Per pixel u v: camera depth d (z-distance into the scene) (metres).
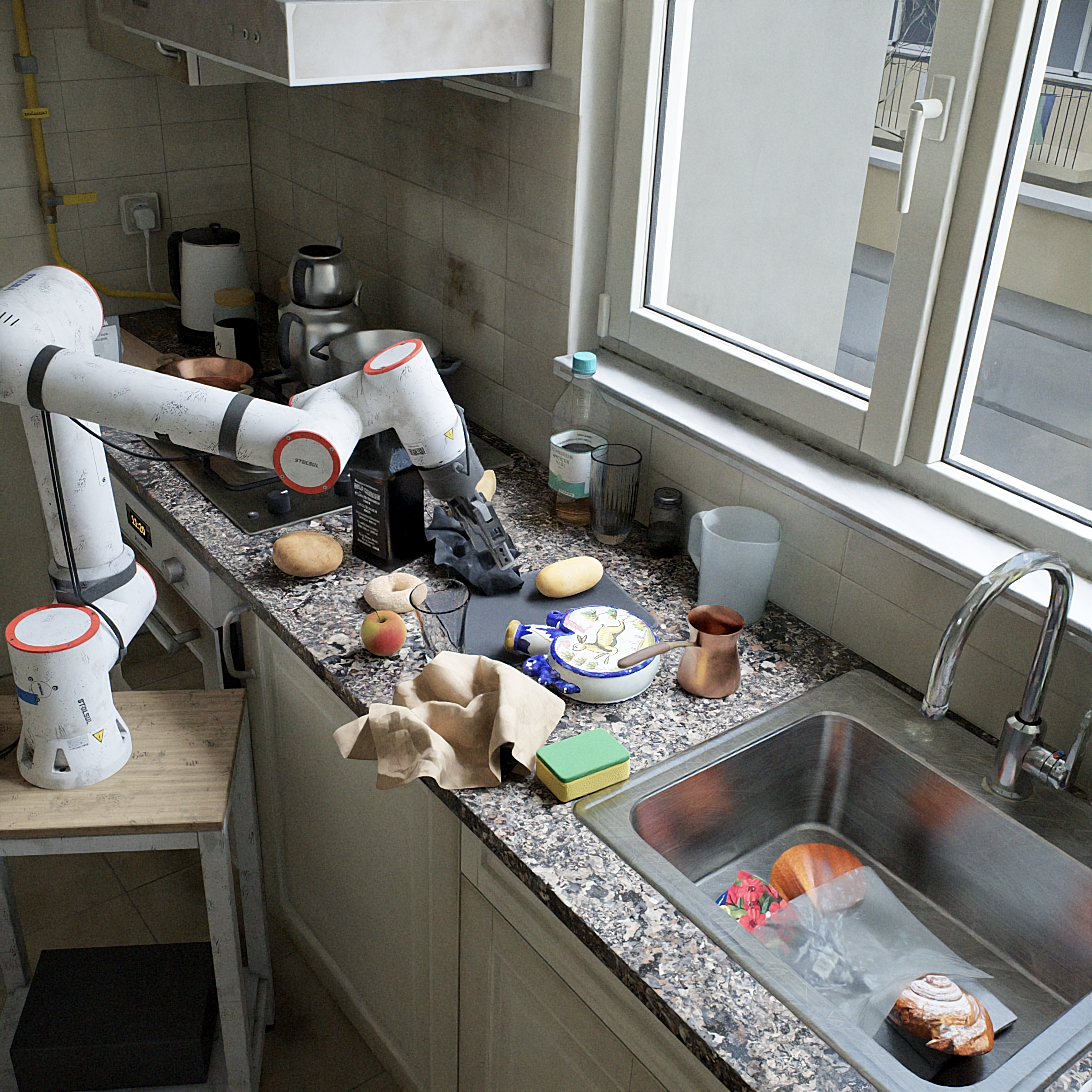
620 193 1.931
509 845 1.354
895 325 1.580
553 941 1.415
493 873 1.499
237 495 2.037
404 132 2.289
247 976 2.132
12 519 2.841
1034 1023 1.386
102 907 2.460
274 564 1.859
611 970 1.242
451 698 1.525
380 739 1.463
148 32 1.995
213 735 1.787
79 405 1.434
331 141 2.515
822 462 1.736
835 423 1.704
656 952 1.230
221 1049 2.001
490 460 2.197
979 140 1.443
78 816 1.628
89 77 2.554
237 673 1.962
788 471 1.705
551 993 1.450
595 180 1.957
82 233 2.674
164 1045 1.893
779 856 1.603
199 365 2.351
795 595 1.787
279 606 1.757
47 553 2.927
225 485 2.033
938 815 1.507
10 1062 1.963
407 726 1.451
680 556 1.935
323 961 2.091
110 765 1.695
